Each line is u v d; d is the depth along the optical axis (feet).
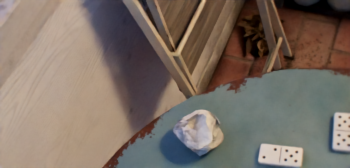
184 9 3.084
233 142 1.876
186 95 3.156
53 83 2.526
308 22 5.106
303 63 4.828
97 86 2.948
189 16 3.151
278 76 2.005
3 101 2.199
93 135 3.041
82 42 2.687
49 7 2.309
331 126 1.833
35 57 2.340
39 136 2.518
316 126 1.846
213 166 1.835
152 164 1.889
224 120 1.938
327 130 1.827
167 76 3.925
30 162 2.496
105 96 3.068
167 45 2.895
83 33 2.675
